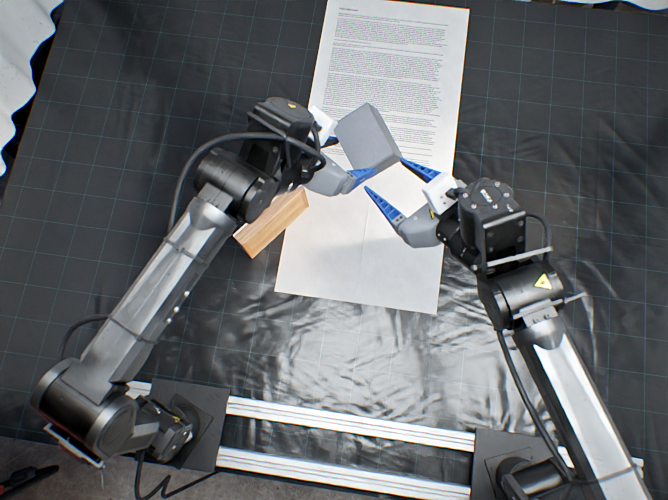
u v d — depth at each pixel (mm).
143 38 1204
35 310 1055
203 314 1045
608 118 1129
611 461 528
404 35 1190
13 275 1074
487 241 585
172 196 1108
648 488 950
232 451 952
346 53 1182
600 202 1083
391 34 1191
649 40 1173
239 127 1144
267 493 1715
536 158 1110
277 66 1178
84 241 1088
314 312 1041
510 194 598
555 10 1197
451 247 673
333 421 966
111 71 1185
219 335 1035
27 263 1079
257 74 1174
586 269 1050
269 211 988
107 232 1092
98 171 1126
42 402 553
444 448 974
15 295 1064
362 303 1043
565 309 1032
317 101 1154
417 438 951
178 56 1190
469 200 604
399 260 1063
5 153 2034
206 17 1214
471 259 646
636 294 1036
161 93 1168
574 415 543
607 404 987
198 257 583
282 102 652
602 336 1017
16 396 1015
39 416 1005
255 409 974
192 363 1022
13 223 1101
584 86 1149
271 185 618
